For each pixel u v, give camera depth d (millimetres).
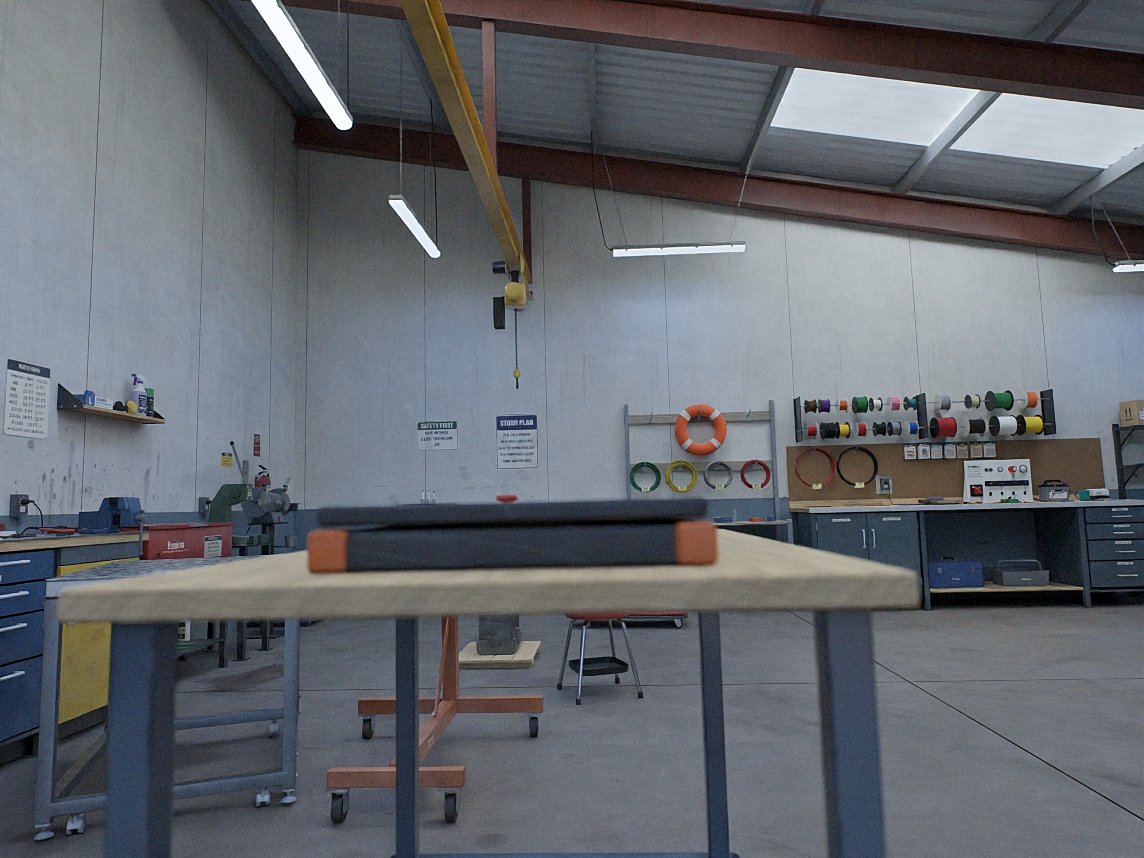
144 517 3626
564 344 7411
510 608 371
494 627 4636
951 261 7319
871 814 371
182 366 5488
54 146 4255
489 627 4637
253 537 5199
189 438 5552
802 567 400
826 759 387
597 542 427
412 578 392
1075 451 7058
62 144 4319
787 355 7298
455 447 7351
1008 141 6349
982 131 6241
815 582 366
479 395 7398
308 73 3914
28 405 4002
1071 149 6319
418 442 7373
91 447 4489
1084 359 7163
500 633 4625
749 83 6072
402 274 7561
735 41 5019
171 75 5455
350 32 6265
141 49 5102
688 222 7480
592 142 7180
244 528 6346
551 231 7536
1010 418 6969
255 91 6800
